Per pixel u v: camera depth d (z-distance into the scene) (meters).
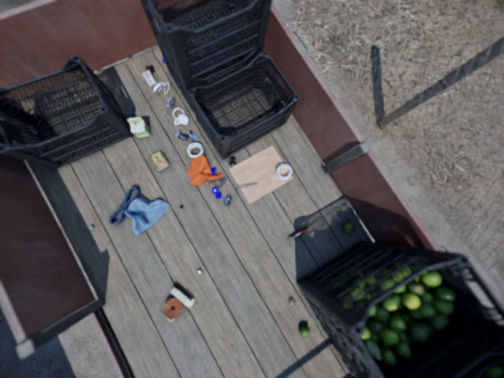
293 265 1.309
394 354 0.975
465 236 2.173
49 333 0.863
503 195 2.269
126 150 1.345
